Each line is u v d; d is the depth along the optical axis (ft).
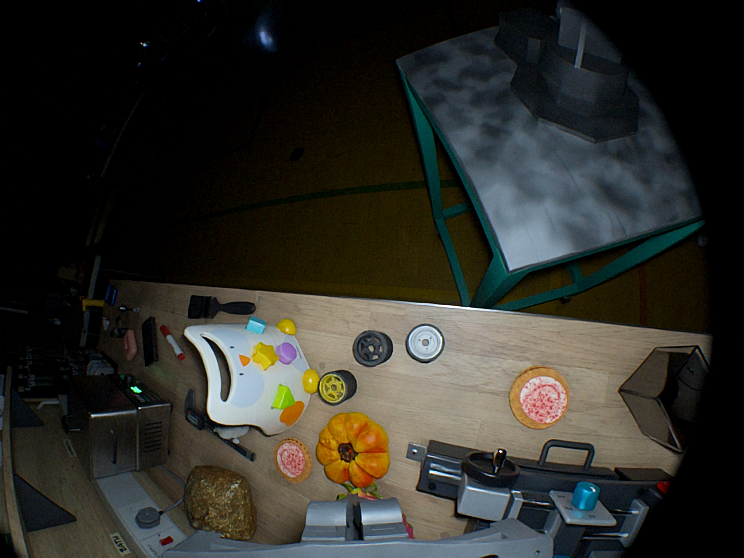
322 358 1.248
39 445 1.589
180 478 1.680
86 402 1.303
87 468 1.215
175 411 1.798
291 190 5.392
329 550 0.205
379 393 1.083
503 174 0.865
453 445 0.878
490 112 0.909
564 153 0.732
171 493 1.726
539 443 0.729
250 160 6.387
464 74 0.988
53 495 1.156
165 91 7.420
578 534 0.395
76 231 21.548
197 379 1.703
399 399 1.036
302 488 1.176
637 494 0.373
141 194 10.595
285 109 6.135
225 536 1.118
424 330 0.944
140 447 1.517
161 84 7.126
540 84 0.743
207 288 1.795
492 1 3.464
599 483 0.470
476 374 0.903
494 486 0.534
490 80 0.915
